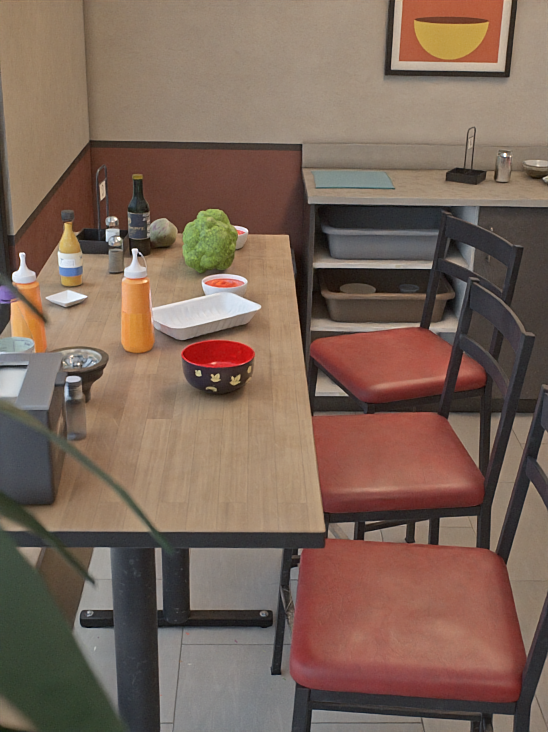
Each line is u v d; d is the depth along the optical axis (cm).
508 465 381.3
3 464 140.0
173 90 412.5
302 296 432.0
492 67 410.9
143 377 185.8
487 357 222.7
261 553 323.5
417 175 414.4
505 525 185.6
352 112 417.6
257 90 413.3
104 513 142.0
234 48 406.8
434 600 172.5
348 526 339.3
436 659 159.4
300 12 402.2
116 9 400.1
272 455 158.9
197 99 414.1
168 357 194.9
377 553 186.2
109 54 406.5
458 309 415.0
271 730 251.4
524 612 297.8
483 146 422.2
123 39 404.5
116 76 409.9
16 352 164.0
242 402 176.7
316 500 146.5
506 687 155.9
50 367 149.3
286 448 161.2
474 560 184.9
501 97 416.8
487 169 425.8
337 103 416.1
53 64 340.4
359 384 258.7
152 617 177.3
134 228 252.4
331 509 207.2
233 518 141.5
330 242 397.8
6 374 149.7
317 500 146.5
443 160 423.9
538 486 174.5
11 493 141.8
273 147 422.3
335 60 409.6
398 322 410.6
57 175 349.4
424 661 159.0
